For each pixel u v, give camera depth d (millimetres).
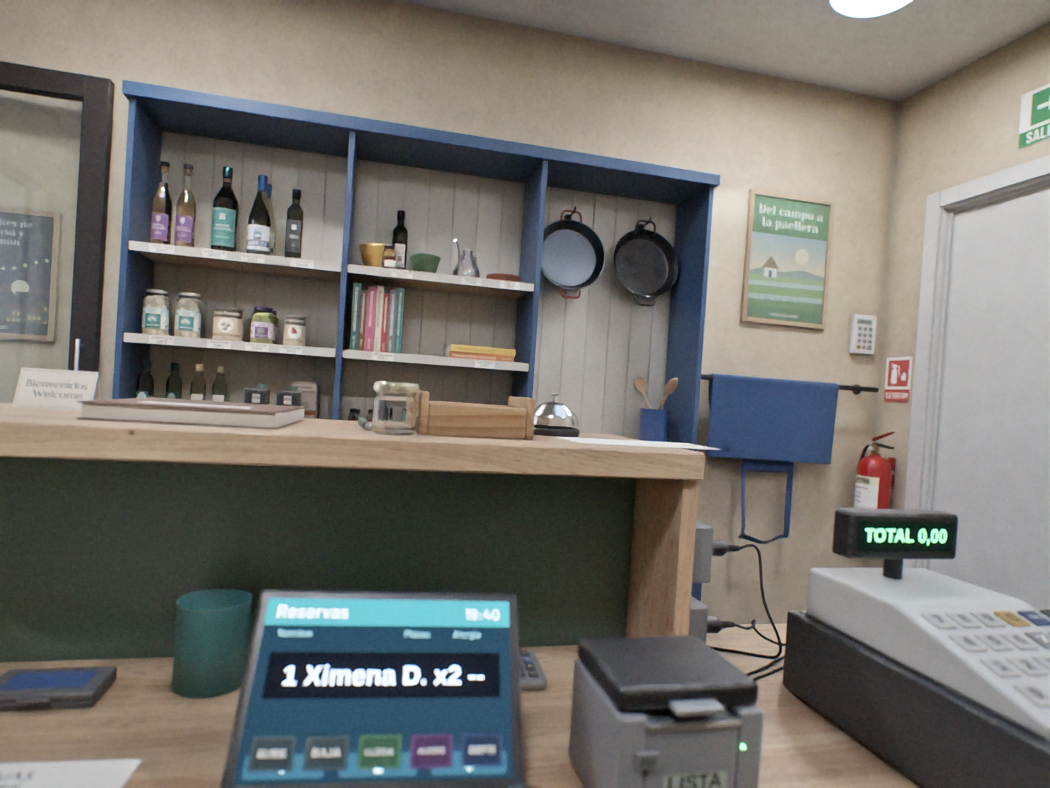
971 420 2736
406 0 2598
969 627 675
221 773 601
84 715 685
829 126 3079
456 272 2500
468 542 925
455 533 920
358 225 2574
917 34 2603
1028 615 711
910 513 807
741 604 3043
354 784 544
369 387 2602
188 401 891
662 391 2901
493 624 643
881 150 3151
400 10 2603
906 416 3006
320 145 2446
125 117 2386
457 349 2441
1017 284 2577
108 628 820
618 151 2837
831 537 3148
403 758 561
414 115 2628
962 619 684
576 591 965
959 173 2809
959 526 2761
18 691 693
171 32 2413
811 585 833
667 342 2900
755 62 2893
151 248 2152
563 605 961
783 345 3056
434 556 914
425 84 2634
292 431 751
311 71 2532
